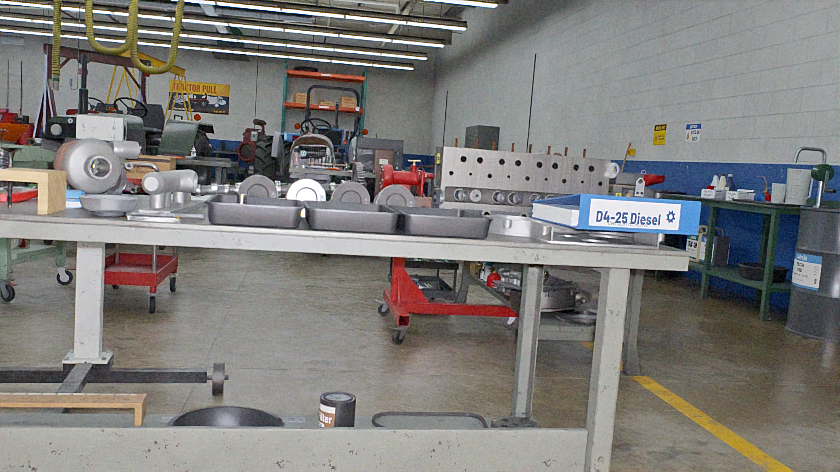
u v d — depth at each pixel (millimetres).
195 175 1772
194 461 1625
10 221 1408
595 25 10810
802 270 5185
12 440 1551
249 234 1492
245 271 6140
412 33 21471
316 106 22659
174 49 12765
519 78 14514
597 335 1771
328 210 1514
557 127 12177
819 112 6001
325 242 1522
